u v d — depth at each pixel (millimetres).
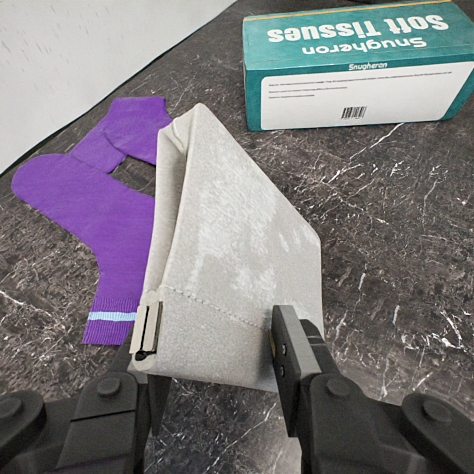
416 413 60
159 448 184
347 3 485
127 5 370
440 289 221
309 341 91
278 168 301
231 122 346
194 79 402
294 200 278
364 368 198
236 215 112
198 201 95
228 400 195
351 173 289
